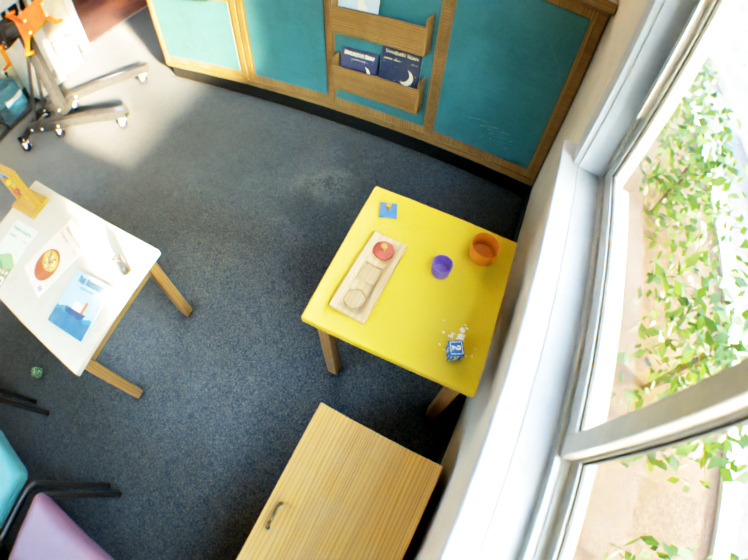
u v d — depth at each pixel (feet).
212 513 3.734
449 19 4.391
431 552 2.460
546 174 4.799
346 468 3.017
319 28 5.302
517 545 1.624
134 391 4.131
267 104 7.130
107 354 4.487
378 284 3.363
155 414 4.197
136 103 7.148
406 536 2.778
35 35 6.257
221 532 3.645
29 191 3.653
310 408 4.432
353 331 3.183
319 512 2.826
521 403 1.982
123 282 3.524
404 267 3.515
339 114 6.731
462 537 1.641
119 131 6.673
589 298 2.249
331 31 5.015
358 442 3.129
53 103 6.218
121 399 4.227
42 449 3.731
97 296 3.385
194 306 4.944
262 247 5.470
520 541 1.634
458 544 1.624
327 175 6.230
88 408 4.104
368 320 3.240
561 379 2.060
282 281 5.224
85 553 2.165
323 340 3.732
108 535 3.404
